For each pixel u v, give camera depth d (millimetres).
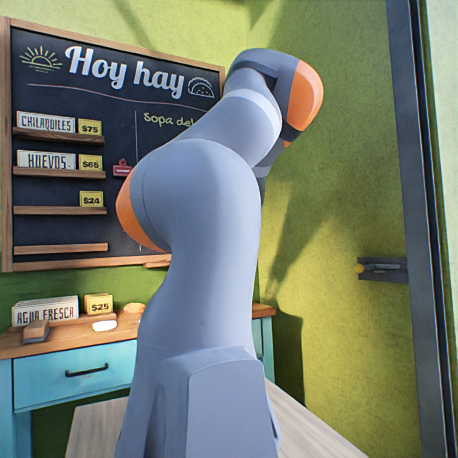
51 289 1159
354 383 1028
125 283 1277
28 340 812
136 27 1372
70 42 1224
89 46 1255
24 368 798
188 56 1474
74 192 1194
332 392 1119
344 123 1045
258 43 1513
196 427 331
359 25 980
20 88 1138
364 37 964
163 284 419
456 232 780
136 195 429
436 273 757
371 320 964
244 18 1630
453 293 756
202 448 332
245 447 350
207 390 339
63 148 1187
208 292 391
